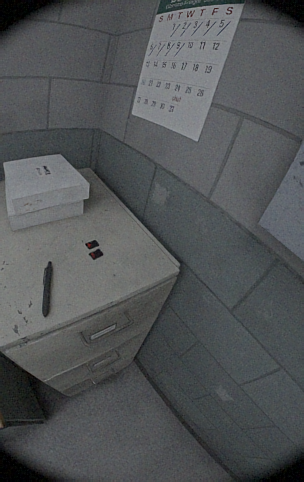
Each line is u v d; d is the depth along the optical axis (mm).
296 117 242
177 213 533
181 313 636
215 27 267
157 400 1024
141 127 551
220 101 338
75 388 769
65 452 650
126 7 417
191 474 676
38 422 620
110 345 577
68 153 751
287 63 213
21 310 313
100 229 546
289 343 348
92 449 707
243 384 479
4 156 579
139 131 563
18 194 413
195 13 278
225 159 377
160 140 506
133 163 631
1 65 368
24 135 582
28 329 292
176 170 493
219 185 407
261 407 435
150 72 447
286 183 229
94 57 530
